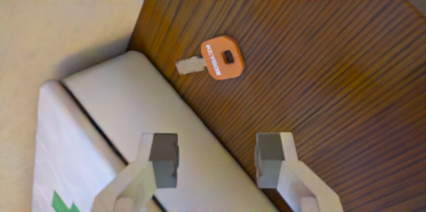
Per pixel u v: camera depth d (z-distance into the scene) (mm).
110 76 225
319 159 189
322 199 122
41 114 221
